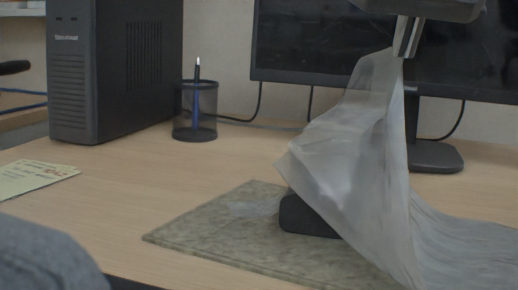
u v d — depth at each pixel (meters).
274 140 0.992
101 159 0.833
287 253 0.537
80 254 0.212
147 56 1.004
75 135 0.894
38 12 1.167
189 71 1.244
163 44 1.050
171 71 1.092
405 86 0.856
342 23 0.868
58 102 0.893
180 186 0.730
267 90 1.194
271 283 0.486
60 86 0.884
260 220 0.617
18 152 0.848
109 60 0.899
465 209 0.683
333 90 1.147
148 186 0.724
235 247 0.546
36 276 0.201
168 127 1.058
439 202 0.706
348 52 0.872
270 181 0.767
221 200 0.673
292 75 0.902
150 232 0.570
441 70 0.837
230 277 0.494
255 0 0.901
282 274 0.495
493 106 1.047
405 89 0.857
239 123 1.094
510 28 0.798
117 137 0.968
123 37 0.926
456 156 0.877
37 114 1.181
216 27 1.200
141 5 0.962
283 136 1.025
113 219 0.609
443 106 1.080
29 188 0.680
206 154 0.886
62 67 0.874
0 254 0.208
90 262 0.213
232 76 1.213
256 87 1.201
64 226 0.581
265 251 0.540
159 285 0.474
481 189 0.763
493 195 0.739
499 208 0.689
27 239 0.210
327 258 0.529
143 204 0.659
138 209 0.643
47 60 0.883
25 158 0.818
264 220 0.617
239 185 0.731
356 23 0.862
